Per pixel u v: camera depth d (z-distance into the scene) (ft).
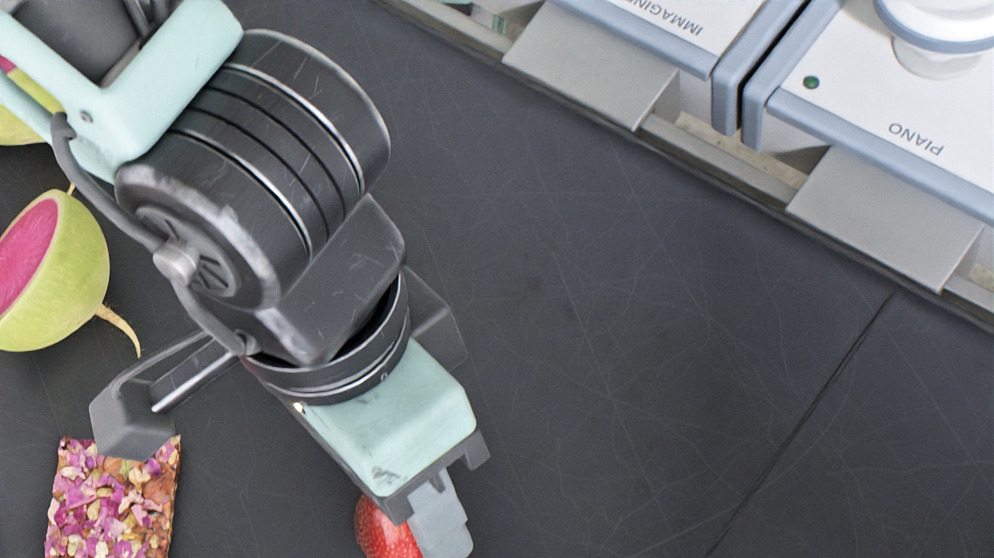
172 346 2.492
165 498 3.042
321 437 2.615
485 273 3.058
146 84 2.229
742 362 2.892
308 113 2.238
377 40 3.273
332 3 3.325
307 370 2.431
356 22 3.298
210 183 2.192
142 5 2.288
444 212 3.117
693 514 2.829
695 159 3.320
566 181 3.082
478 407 2.980
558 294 3.012
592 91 3.377
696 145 3.316
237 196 2.190
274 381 2.476
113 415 2.535
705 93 3.369
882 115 3.206
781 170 6.014
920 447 2.776
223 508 3.035
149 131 2.237
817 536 2.769
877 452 2.789
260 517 3.013
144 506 3.046
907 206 3.146
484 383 2.992
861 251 3.143
